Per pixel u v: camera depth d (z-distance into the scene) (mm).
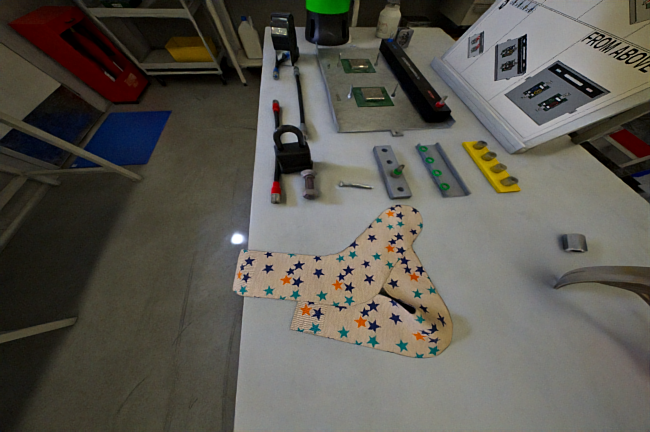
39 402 663
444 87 398
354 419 141
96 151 1279
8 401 662
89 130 1387
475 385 154
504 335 172
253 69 1940
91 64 1256
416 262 202
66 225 1003
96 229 998
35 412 651
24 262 901
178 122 1468
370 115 332
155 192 1129
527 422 144
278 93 365
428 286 190
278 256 200
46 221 1011
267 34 512
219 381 708
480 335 172
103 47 1394
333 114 321
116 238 976
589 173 282
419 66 445
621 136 1270
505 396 151
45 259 911
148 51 1631
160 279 882
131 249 950
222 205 1099
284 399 146
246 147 1352
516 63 308
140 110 1529
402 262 201
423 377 155
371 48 479
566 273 184
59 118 1218
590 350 169
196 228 1020
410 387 152
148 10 1207
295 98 358
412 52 484
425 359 161
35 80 1130
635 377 160
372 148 294
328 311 175
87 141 1328
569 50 257
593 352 168
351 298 180
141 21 1525
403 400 148
